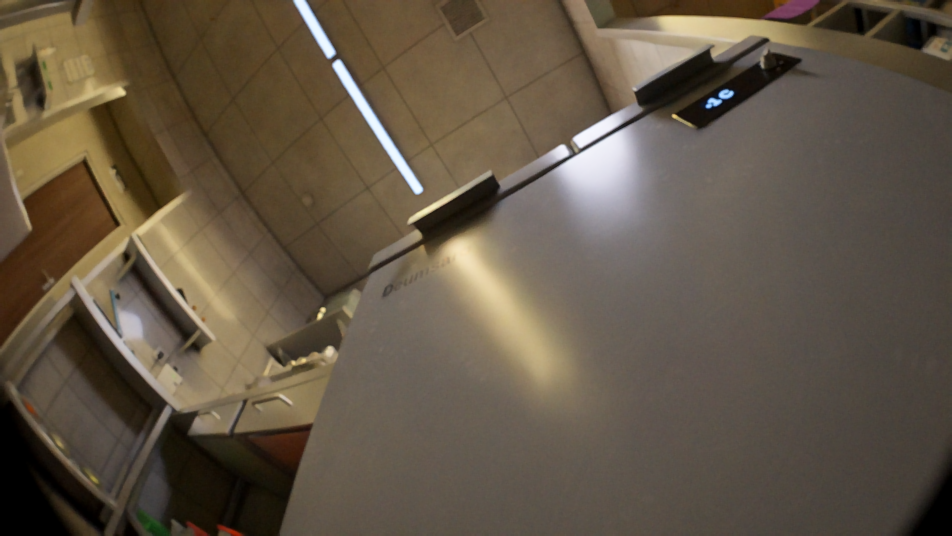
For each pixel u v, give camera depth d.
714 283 0.229
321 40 1.968
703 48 0.496
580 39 2.000
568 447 0.194
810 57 0.345
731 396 0.155
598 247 0.348
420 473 0.227
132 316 1.121
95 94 1.189
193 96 2.082
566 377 0.245
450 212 0.622
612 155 0.481
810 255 0.181
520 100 2.211
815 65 0.325
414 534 0.177
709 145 0.362
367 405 0.330
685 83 0.512
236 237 2.196
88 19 1.104
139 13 1.659
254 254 2.306
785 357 0.147
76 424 0.465
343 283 2.795
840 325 0.130
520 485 0.185
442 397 0.292
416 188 2.397
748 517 0.091
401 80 2.141
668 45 0.950
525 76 2.149
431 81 2.150
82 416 0.526
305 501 0.235
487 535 0.160
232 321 1.834
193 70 1.998
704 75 0.497
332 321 1.853
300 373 0.790
